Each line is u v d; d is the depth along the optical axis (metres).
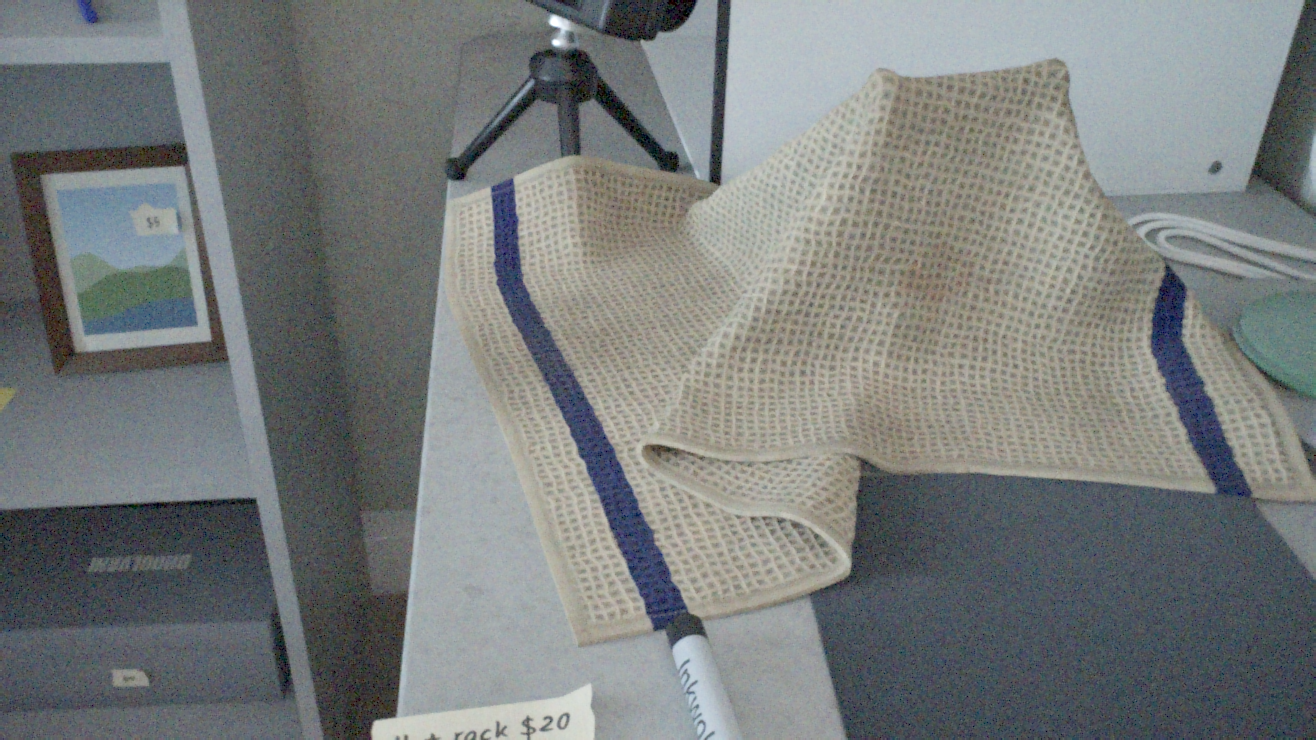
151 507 1.366
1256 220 0.826
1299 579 0.506
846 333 0.621
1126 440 0.591
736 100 0.780
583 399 0.613
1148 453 0.580
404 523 1.498
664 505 0.540
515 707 0.441
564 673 0.456
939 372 0.632
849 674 0.455
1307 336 0.635
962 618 0.482
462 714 0.437
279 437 1.016
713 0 1.141
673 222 0.793
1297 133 0.883
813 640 0.474
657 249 0.763
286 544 1.029
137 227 1.099
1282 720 0.440
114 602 1.234
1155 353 0.643
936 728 0.433
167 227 1.104
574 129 0.761
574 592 0.491
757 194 0.690
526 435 0.585
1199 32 0.798
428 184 1.265
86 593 1.245
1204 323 0.647
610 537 0.520
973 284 0.634
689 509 0.537
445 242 0.772
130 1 0.868
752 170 0.692
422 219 1.286
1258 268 0.751
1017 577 0.503
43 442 1.037
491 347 0.655
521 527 0.529
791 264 0.601
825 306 0.612
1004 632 0.476
